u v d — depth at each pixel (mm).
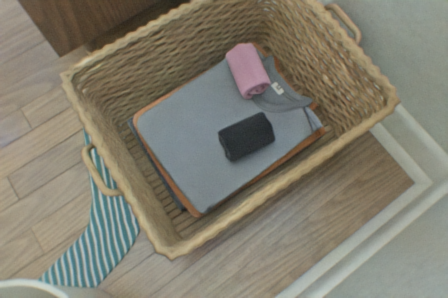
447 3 485
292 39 718
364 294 446
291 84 779
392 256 508
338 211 702
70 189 710
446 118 600
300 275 665
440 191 627
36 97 770
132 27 827
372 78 586
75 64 569
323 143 739
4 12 836
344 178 723
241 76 656
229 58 673
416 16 538
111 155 528
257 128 615
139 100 737
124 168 577
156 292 654
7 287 434
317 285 595
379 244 598
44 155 731
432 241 448
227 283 660
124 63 627
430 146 655
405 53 596
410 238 526
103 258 667
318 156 528
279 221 695
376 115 550
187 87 702
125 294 652
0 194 706
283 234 688
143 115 681
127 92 688
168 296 652
